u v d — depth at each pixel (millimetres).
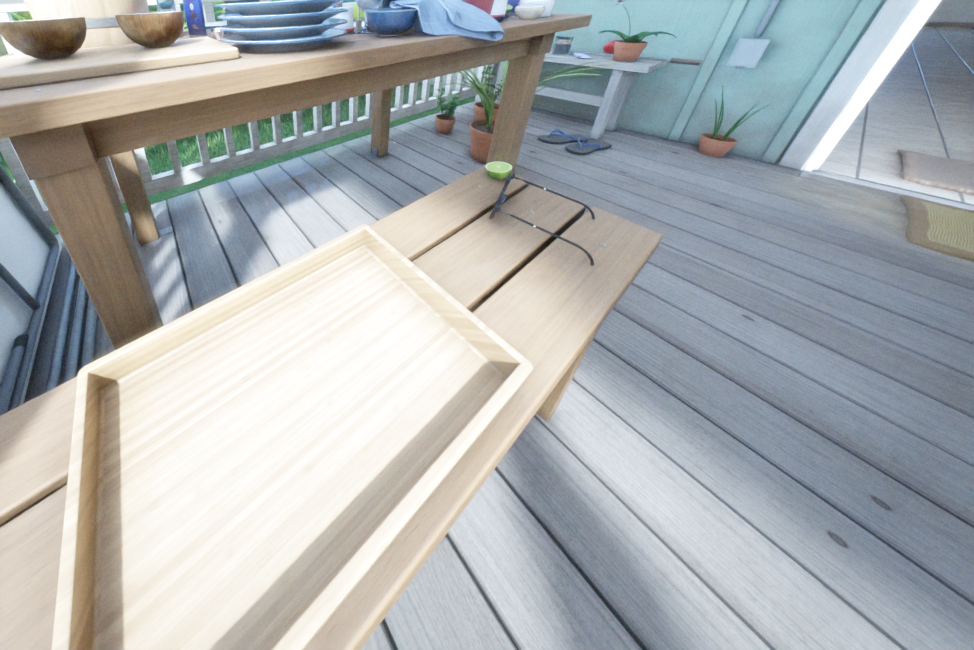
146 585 213
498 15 799
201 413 301
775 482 530
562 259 458
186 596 208
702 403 634
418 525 235
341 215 1240
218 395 315
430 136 1885
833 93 1261
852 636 405
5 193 933
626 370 694
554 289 413
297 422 291
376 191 1380
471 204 587
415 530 233
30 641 200
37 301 850
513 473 555
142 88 358
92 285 454
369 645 415
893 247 965
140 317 514
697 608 427
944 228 1006
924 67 2680
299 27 476
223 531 233
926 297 816
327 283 432
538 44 892
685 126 1637
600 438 593
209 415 300
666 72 1653
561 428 609
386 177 1483
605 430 603
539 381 318
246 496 249
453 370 325
